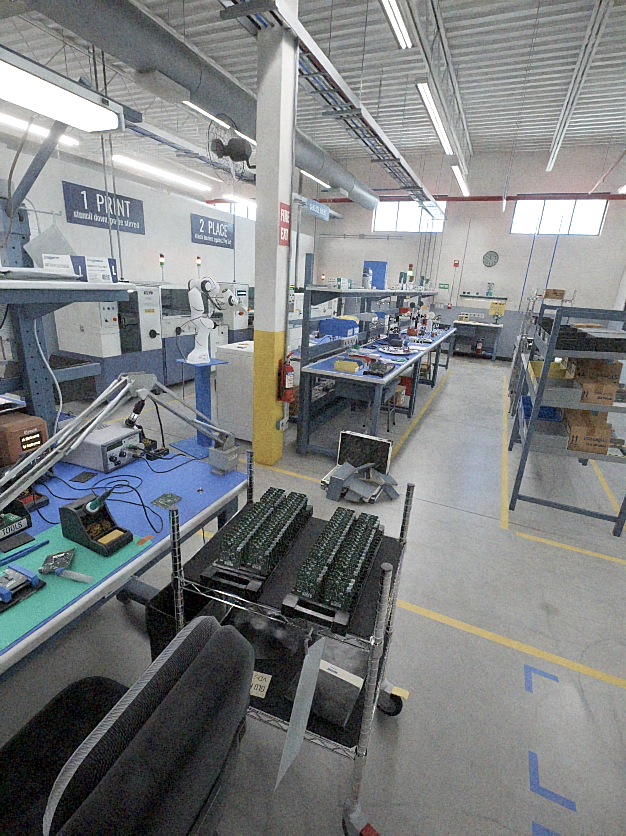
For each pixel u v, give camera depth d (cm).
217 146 301.2
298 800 132.0
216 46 559.7
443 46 515.4
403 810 131.3
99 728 56.6
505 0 430.3
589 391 283.8
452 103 674.9
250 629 140.5
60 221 477.4
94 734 55.9
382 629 96.6
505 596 226.6
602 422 297.9
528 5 438.1
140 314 491.8
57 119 116.4
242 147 299.8
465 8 445.7
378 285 447.5
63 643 181.0
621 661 190.7
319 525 143.2
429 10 444.4
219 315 728.8
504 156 895.1
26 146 701.5
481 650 191.6
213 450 156.0
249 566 116.4
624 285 836.7
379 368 345.0
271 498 141.5
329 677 129.2
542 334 331.7
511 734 156.0
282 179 295.1
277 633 142.8
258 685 127.2
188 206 656.0
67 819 49.9
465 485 352.2
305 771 139.9
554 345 275.2
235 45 553.8
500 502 327.6
